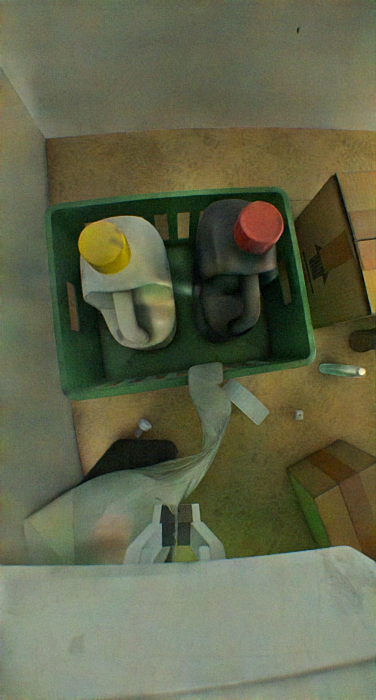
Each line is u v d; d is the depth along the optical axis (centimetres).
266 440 49.7
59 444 39.1
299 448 50.5
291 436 50.3
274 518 49.6
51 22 31.0
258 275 26.9
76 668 5.5
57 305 31.2
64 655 5.7
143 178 48.2
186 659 5.8
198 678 5.4
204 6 31.9
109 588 7.6
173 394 47.9
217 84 42.8
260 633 6.5
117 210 34.1
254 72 41.3
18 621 6.4
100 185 47.2
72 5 29.7
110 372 46.3
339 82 44.4
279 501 49.7
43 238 42.2
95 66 36.9
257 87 44.2
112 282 22.5
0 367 28.2
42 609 6.7
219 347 48.7
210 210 26.3
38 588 7.4
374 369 52.8
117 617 6.7
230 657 5.9
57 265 32.0
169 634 6.4
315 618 6.9
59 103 42.1
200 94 44.8
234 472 48.8
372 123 55.2
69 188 46.5
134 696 5.1
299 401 50.7
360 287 32.1
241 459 49.1
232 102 47.2
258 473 49.4
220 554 10.0
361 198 31.7
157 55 36.9
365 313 32.2
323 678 5.6
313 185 52.3
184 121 50.1
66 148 46.6
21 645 5.8
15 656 5.6
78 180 46.7
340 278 35.6
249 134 51.0
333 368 43.8
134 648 6.0
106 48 35.1
